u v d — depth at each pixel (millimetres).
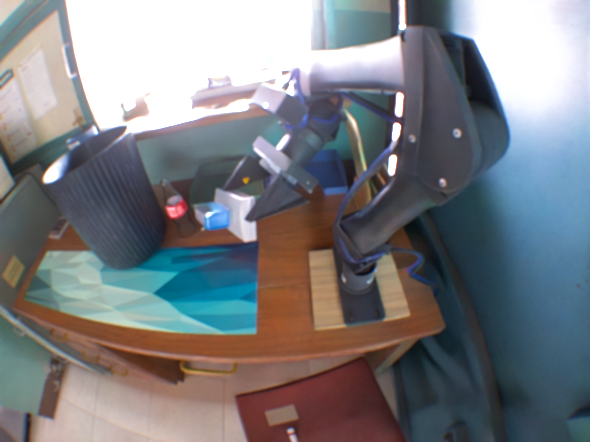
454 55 156
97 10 496
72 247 607
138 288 487
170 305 454
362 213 320
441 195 177
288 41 1915
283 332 404
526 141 262
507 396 227
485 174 394
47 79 475
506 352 279
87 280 501
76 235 653
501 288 338
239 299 463
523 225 288
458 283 485
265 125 757
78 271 525
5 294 384
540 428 115
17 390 382
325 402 501
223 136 769
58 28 375
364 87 223
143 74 8646
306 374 935
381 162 219
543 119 212
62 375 755
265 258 542
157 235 539
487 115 139
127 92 9049
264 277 502
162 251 576
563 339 151
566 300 167
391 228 270
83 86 540
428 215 672
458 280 491
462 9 311
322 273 487
